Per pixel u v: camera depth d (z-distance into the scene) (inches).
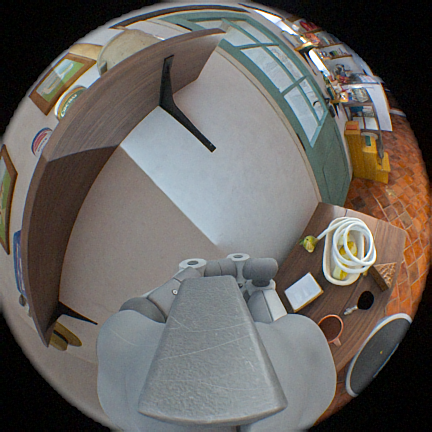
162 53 3.27
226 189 16.52
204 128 13.23
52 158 3.12
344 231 11.81
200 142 13.63
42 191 3.43
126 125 8.66
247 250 20.90
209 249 18.17
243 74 11.80
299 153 19.76
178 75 7.22
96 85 2.60
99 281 13.47
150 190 13.33
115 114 5.98
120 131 8.58
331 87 15.90
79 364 11.66
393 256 5.15
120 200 12.36
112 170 11.10
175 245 16.21
